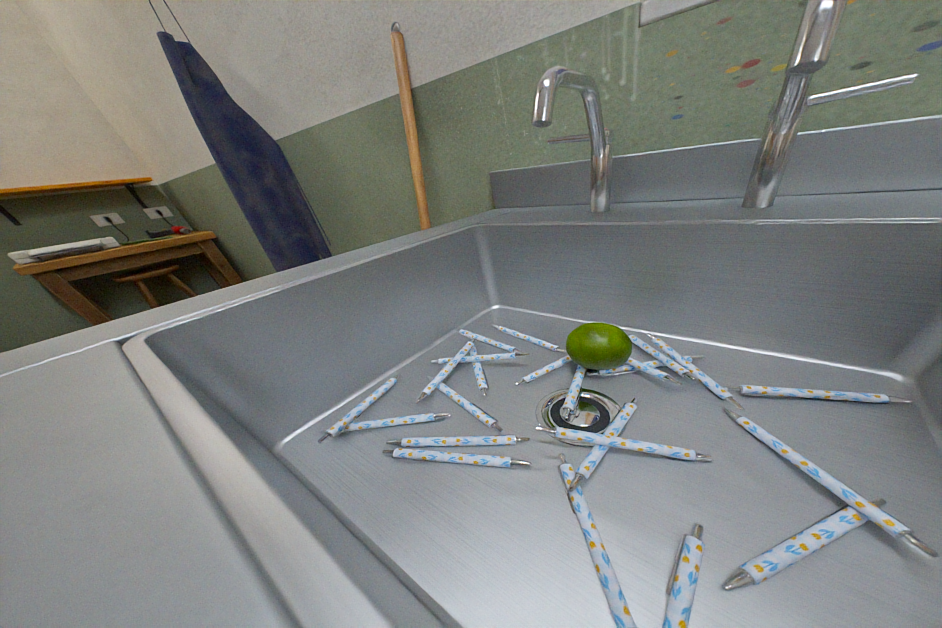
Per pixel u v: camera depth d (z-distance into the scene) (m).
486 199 0.684
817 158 0.370
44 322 1.809
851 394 0.292
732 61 0.373
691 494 0.236
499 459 0.276
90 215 1.845
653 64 0.412
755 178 0.352
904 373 0.312
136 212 1.981
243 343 0.292
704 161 0.429
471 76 0.548
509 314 0.558
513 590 0.197
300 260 1.269
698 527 0.210
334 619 0.067
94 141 1.793
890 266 0.276
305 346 0.338
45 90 1.636
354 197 0.943
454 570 0.211
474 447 0.301
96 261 1.645
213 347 0.275
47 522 0.097
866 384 0.312
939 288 0.267
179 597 0.073
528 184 0.591
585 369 0.379
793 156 0.380
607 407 0.327
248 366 0.300
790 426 0.279
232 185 0.996
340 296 0.356
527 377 0.376
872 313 0.301
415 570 0.213
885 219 0.268
